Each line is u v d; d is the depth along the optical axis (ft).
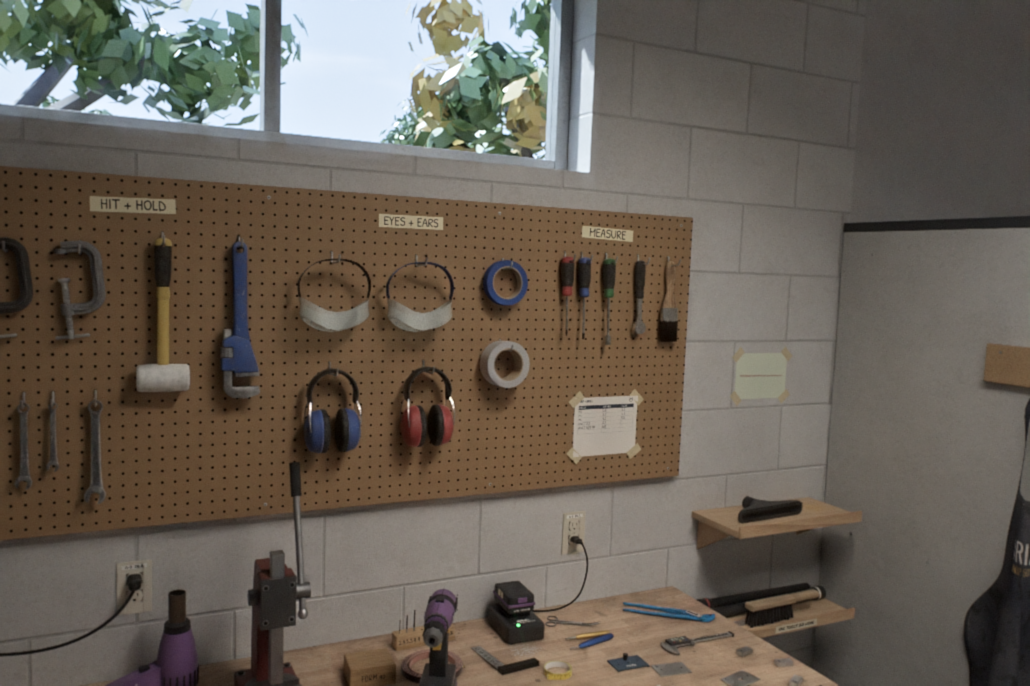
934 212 9.131
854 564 8.428
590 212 7.107
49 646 5.662
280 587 5.274
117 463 5.659
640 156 7.380
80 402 5.523
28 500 5.444
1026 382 6.771
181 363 5.778
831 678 8.704
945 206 9.200
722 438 8.107
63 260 5.401
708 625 7.122
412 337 6.507
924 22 8.782
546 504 7.296
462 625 6.939
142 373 5.505
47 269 5.366
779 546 8.582
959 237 7.368
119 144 5.558
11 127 5.280
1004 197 9.629
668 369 7.630
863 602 8.329
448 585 6.950
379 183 6.363
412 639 6.486
